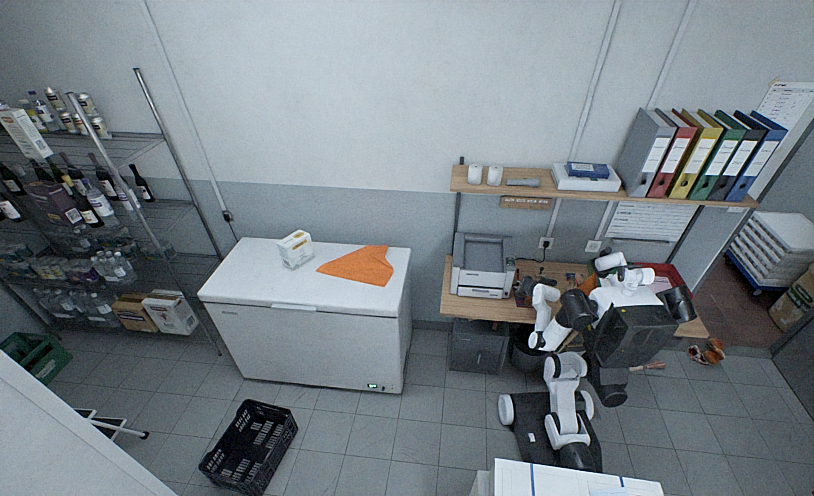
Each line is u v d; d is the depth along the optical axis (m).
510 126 1.973
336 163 2.234
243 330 2.352
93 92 2.118
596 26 1.646
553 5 1.614
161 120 2.183
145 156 2.358
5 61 2.060
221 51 1.895
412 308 3.006
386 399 2.671
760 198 2.071
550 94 1.848
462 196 2.282
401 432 2.489
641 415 2.568
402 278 2.247
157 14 1.818
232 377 2.815
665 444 2.419
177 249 2.875
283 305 2.117
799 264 3.094
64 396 2.704
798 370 2.660
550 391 2.241
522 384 2.755
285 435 2.339
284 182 2.364
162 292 2.775
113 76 2.044
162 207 2.467
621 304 1.489
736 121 1.658
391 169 2.218
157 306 2.699
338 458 2.365
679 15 1.587
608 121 1.899
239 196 2.477
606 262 1.853
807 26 1.561
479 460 2.351
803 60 1.639
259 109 2.071
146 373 2.847
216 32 1.840
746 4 1.538
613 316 1.487
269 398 2.682
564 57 1.737
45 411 0.917
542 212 2.290
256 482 2.100
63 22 1.892
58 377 2.825
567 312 1.522
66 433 0.976
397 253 2.429
